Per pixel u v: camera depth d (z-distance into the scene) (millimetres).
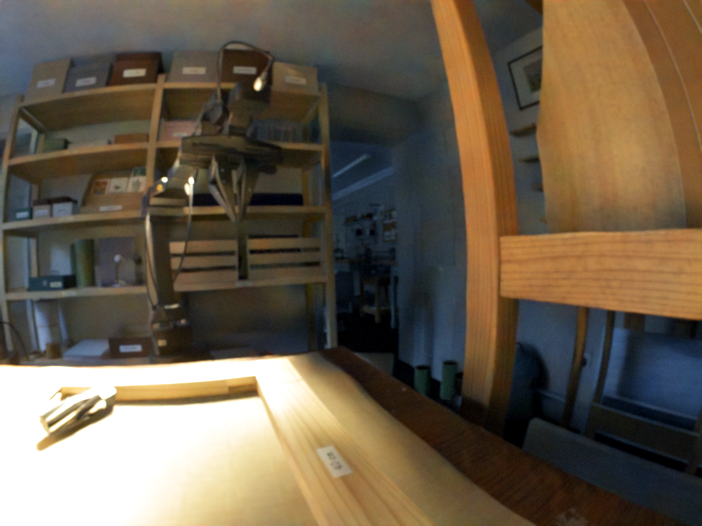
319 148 1646
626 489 198
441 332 2183
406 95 2342
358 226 6111
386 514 108
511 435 1316
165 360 586
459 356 1997
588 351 1201
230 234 1931
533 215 1537
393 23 1403
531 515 100
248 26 1381
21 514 71
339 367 356
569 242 200
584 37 236
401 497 119
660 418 313
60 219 1142
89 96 1181
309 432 187
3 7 509
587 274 185
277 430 200
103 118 1472
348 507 115
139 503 118
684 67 111
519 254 251
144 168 1515
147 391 253
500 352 282
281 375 292
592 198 291
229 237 1930
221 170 361
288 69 1571
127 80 1235
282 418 206
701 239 93
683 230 106
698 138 122
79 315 1553
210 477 154
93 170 1485
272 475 162
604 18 195
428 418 225
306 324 2141
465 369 316
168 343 621
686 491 115
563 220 338
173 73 1332
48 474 112
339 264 5592
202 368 306
